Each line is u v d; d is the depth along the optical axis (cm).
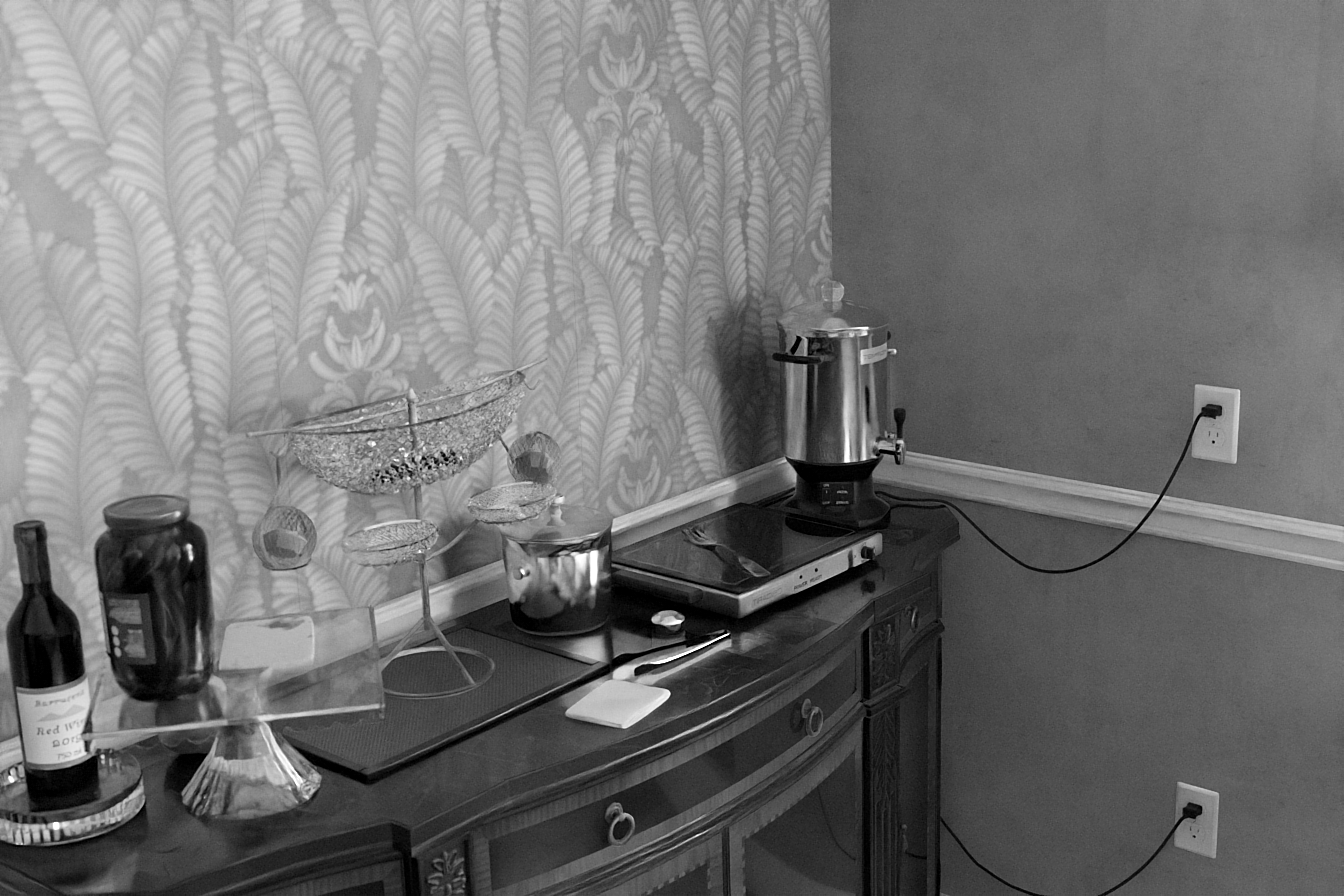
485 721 206.4
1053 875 300.2
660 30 261.1
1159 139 259.0
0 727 195.4
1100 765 289.3
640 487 272.8
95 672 203.6
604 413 263.9
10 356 189.9
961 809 310.1
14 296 189.2
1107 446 275.6
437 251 234.1
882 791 258.9
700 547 253.8
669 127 265.7
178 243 203.7
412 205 229.6
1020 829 302.7
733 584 237.9
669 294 271.3
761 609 241.4
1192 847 280.6
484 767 195.7
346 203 221.4
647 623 237.7
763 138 283.4
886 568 256.2
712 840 220.5
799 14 285.9
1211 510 264.8
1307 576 258.7
